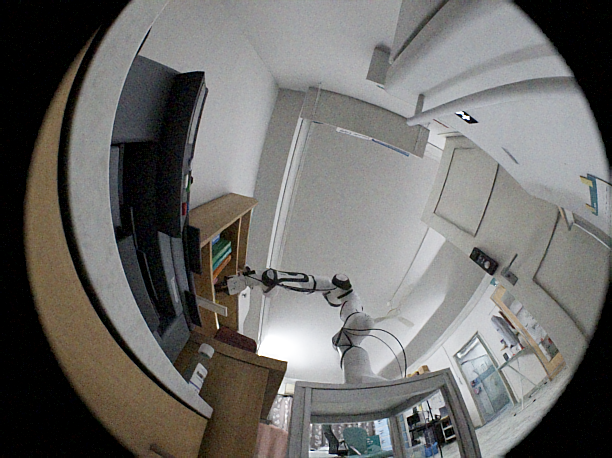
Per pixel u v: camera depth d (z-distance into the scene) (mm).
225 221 751
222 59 511
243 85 802
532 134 84
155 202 136
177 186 131
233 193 1171
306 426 214
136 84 57
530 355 811
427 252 2322
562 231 246
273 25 459
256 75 877
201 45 347
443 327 2978
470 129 186
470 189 949
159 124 105
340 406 388
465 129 196
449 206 1158
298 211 2152
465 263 2399
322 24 436
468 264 2408
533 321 921
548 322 206
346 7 304
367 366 520
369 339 2989
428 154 1851
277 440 772
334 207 2128
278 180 1681
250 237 1889
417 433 1816
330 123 1338
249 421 147
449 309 2773
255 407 176
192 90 100
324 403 286
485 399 1688
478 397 1936
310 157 1937
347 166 1963
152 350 57
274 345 3107
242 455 82
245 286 900
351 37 496
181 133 113
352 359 551
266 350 3200
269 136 1537
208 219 717
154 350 59
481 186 844
